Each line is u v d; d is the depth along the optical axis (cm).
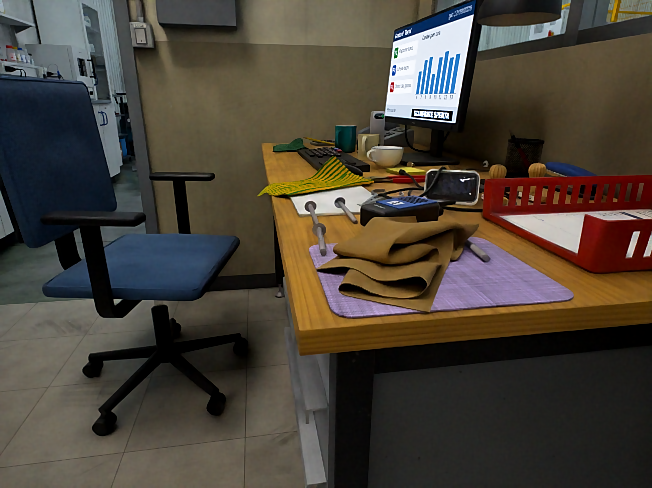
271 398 134.3
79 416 126.0
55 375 144.4
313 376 54.7
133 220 93.5
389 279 42.3
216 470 108.1
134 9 163.5
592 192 82.4
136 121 175.7
